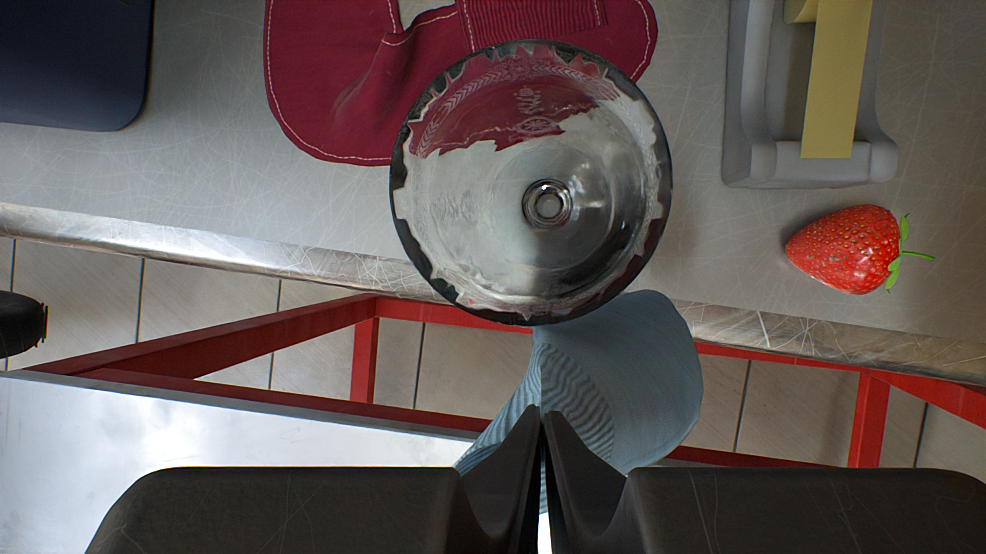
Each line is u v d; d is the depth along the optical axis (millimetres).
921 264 294
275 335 651
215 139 340
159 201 347
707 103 303
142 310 1240
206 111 340
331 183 332
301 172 334
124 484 369
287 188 336
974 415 624
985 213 289
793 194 300
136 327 1245
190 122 342
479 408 1155
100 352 452
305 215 336
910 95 290
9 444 378
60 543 378
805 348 304
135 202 350
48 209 358
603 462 98
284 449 352
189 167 343
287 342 680
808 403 1072
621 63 304
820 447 1074
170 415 361
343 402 389
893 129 292
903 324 297
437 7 318
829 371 1064
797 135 277
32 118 308
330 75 326
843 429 1067
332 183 332
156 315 1237
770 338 306
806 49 273
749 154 251
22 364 1288
